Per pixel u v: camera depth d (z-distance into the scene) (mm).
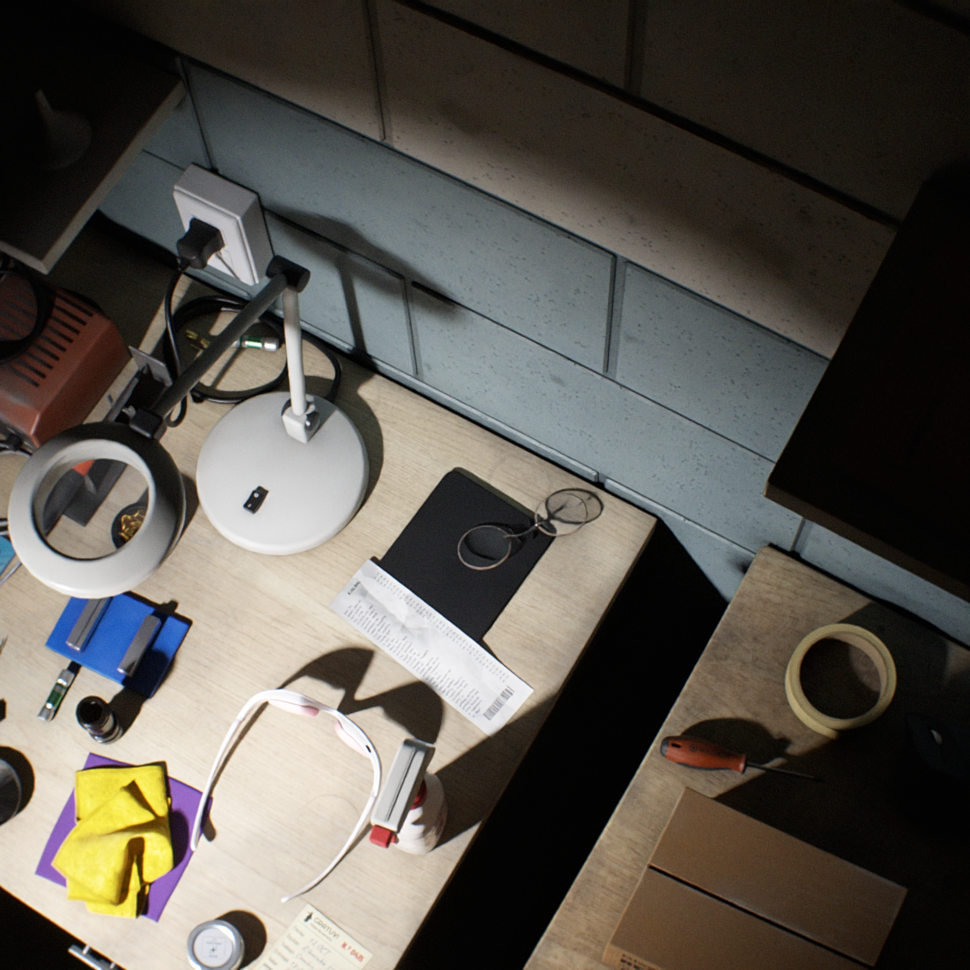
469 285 1411
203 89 1360
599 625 1588
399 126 1244
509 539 1593
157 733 1537
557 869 2190
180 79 1355
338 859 1480
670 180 1113
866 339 918
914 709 1456
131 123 1339
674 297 1246
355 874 1481
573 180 1180
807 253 1098
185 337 1701
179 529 1271
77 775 1519
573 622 1571
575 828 2271
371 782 1515
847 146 978
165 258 1733
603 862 1411
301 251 1534
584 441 1559
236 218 1467
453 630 1566
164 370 1633
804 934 1265
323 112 1286
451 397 1648
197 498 1630
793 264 1119
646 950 1264
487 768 1518
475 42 1094
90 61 1367
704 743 1426
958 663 1472
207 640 1572
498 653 1561
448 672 1552
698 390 1351
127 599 1584
